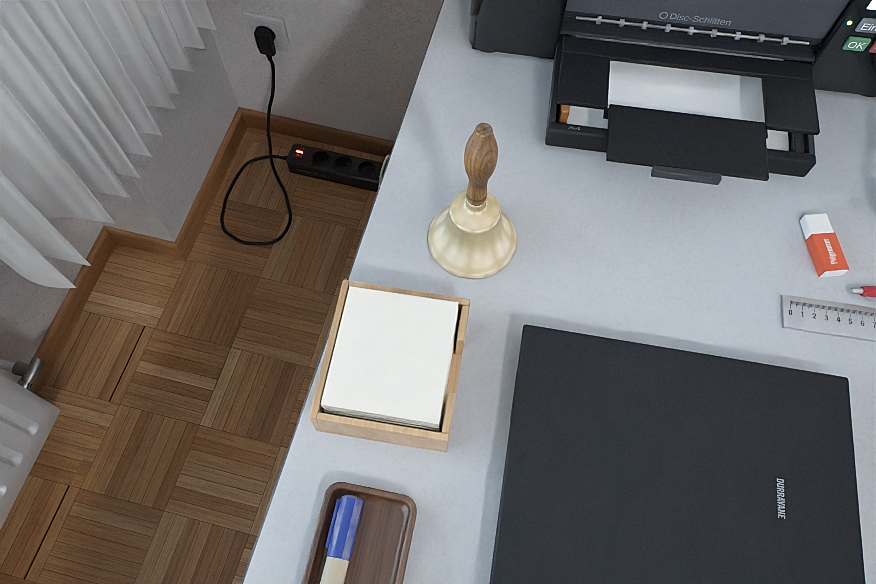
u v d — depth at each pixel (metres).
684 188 0.688
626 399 0.574
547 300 0.636
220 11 1.361
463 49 0.760
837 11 0.655
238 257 1.503
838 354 0.617
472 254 0.630
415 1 1.217
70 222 1.377
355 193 1.574
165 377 1.390
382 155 1.613
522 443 0.558
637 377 0.581
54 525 1.273
